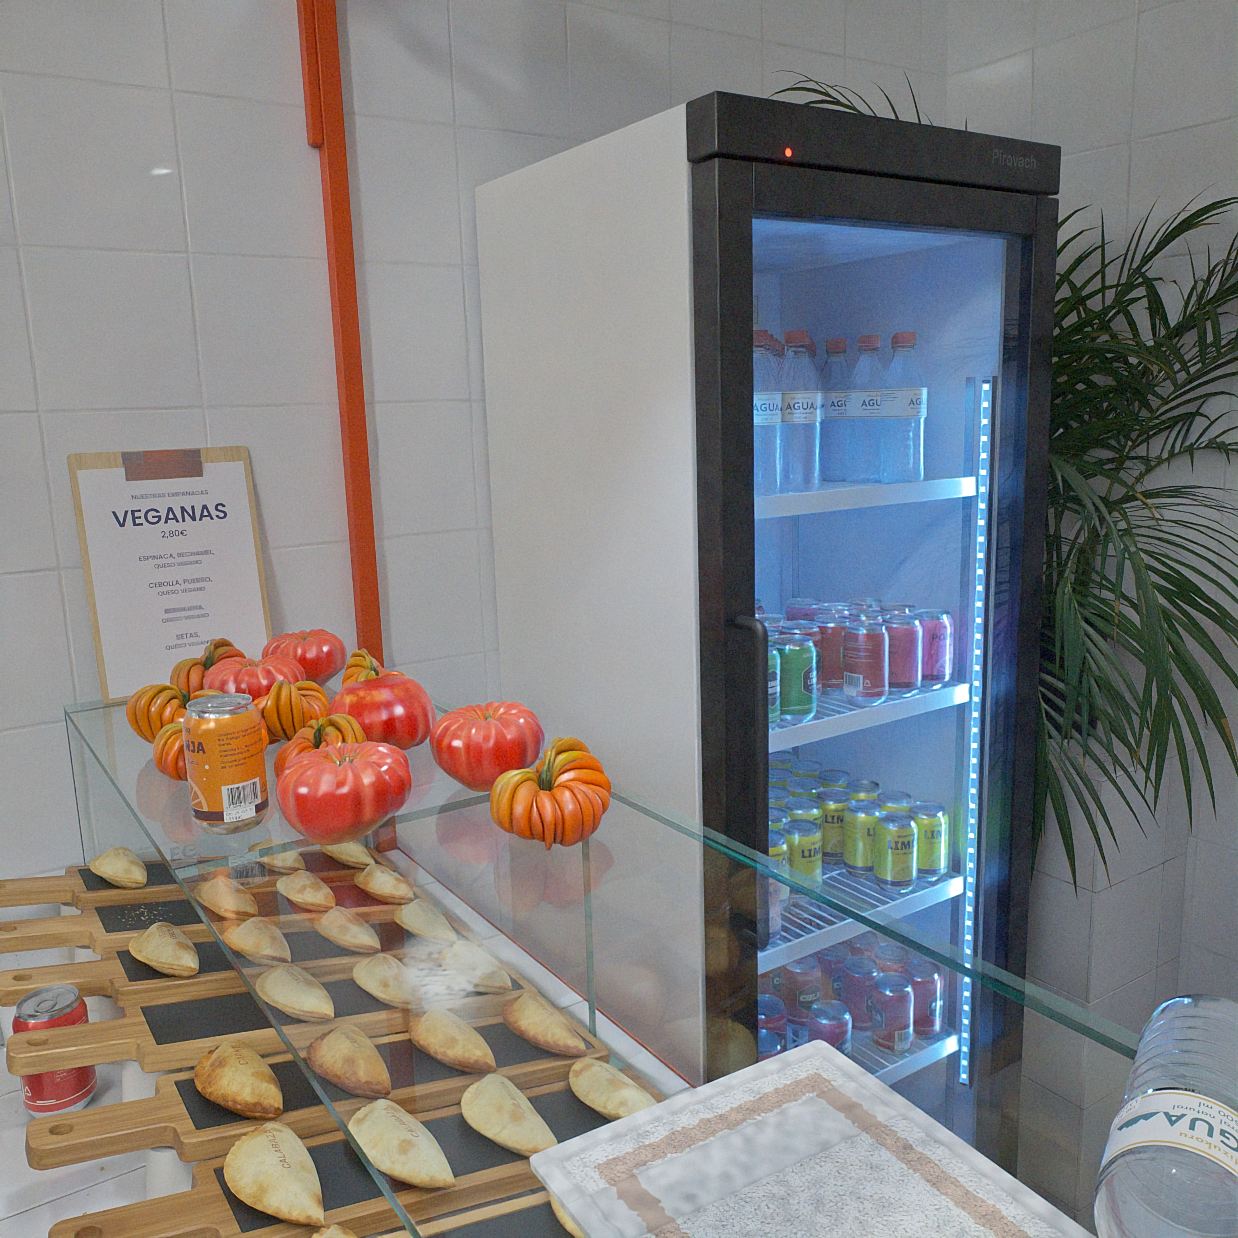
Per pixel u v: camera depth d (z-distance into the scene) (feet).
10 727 4.633
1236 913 6.233
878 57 6.771
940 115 7.134
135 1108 3.017
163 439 4.806
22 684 4.635
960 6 6.955
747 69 6.242
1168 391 6.165
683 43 5.984
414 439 5.449
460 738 3.376
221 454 4.934
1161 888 6.322
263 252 4.927
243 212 4.856
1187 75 5.856
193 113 4.688
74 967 3.784
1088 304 6.497
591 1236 1.583
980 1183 1.664
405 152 5.220
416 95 5.210
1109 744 5.193
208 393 4.882
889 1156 1.729
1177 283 6.044
